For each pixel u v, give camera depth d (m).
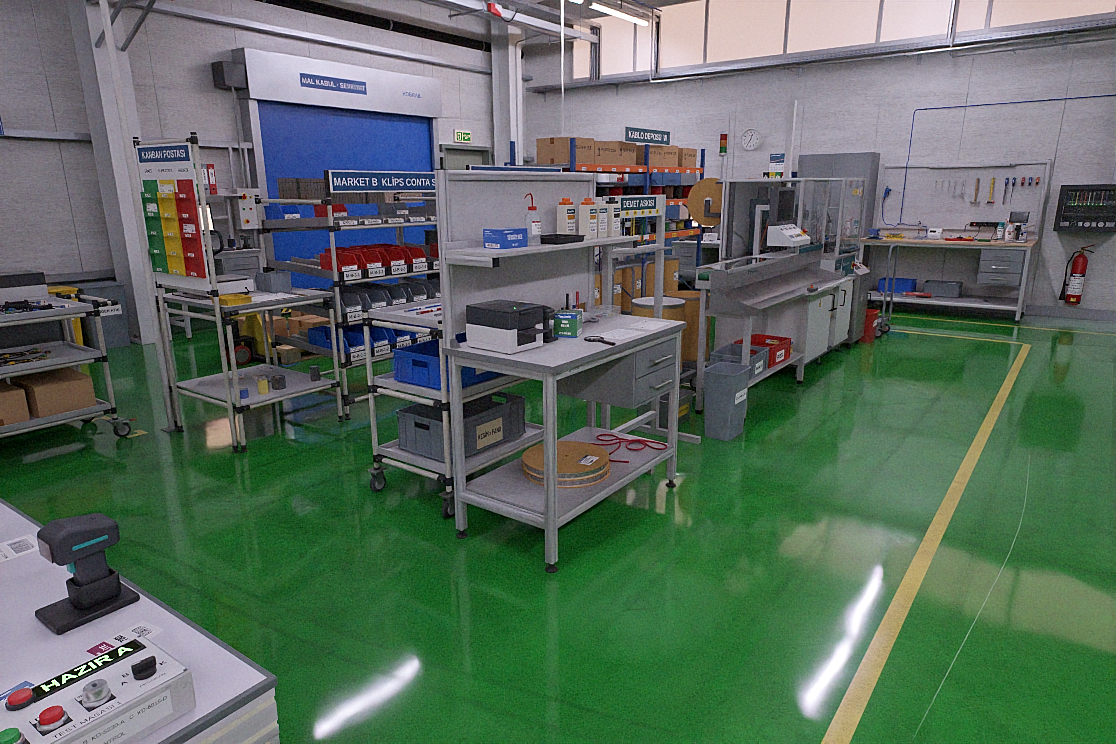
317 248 9.399
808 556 3.124
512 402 3.882
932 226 9.146
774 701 2.255
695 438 4.482
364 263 4.946
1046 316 8.657
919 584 2.908
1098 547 3.207
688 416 4.924
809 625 2.639
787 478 3.951
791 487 3.834
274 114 8.692
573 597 2.821
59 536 1.112
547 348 3.060
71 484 3.953
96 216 7.410
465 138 11.374
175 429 4.811
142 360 6.767
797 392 5.585
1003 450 4.356
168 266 4.335
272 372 5.095
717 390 4.481
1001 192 8.650
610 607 2.753
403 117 10.263
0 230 6.800
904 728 2.148
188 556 3.167
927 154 9.055
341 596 2.843
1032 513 3.531
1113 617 2.698
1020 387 5.686
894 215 9.375
